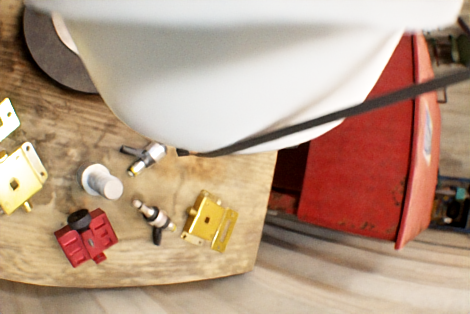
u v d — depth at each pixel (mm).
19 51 193
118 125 284
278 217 1435
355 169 515
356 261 798
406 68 468
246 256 453
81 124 254
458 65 2446
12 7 172
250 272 499
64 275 243
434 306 392
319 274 612
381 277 545
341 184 529
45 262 227
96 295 273
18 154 197
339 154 544
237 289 441
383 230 453
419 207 561
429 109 580
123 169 293
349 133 537
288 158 870
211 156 69
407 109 459
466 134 2598
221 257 411
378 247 1017
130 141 296
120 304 273
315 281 586
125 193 296
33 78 210
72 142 249
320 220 545
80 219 218
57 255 238
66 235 229
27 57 201
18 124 204
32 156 217
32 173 208
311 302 385
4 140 194
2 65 182
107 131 276
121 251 295
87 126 259
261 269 528
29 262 213
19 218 208
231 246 425
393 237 438
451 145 2764
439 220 1621
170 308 320
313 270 631
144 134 65
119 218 292
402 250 951
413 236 559
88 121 260
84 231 230
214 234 377
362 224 483
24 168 202
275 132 53
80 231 224
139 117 56
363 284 541
